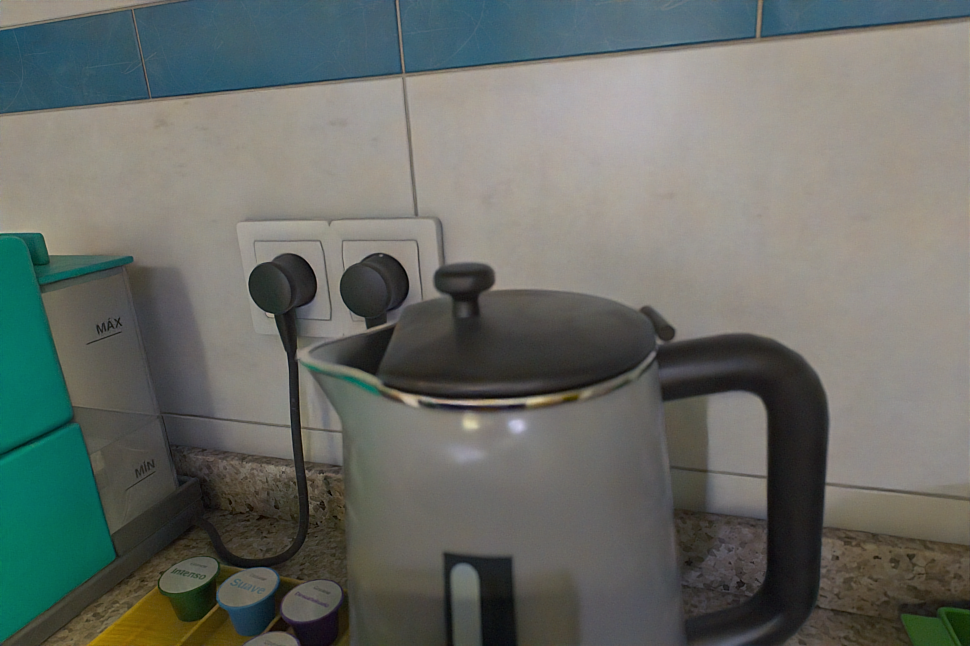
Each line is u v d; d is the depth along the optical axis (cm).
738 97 32.6
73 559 40.1
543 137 36.4
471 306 23.6
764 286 35.0
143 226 47.9
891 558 35.8
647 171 35.1
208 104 42.9
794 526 26.2
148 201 47.0
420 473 20.0
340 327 43.7
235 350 48.7
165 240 47.6
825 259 33.6
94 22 43.8
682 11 32.2
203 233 46.3
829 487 37.2
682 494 40.3
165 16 41.9
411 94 38.1
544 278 38.9
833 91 31.2
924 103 30.2
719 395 37.6
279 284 40.9
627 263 37.0
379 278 38.5
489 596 20.0
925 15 29.2
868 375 34.6
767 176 33.3
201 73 42.3
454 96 37.3
